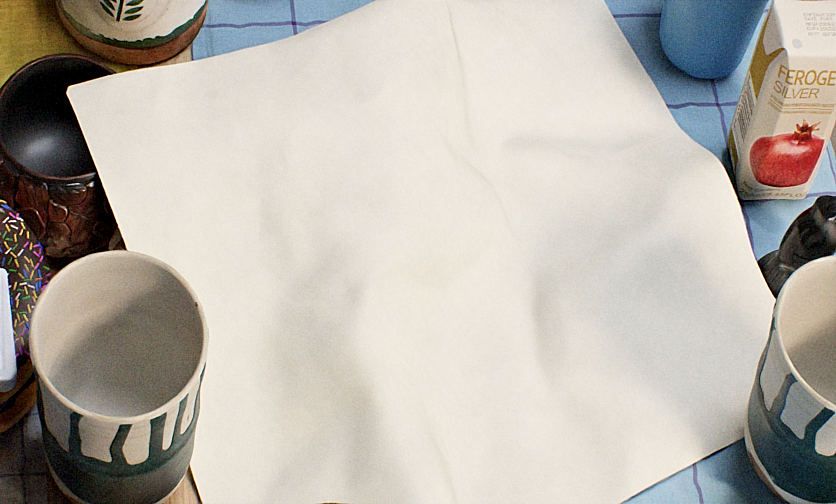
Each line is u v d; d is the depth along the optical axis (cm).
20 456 98.9
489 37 113.2
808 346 102.6
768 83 106.2
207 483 99.2
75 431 90.5
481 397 103.6
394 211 103.3
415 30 108.5
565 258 108.3
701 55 114.8
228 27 114.5
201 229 101.7
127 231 99.7
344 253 102.1
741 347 107.3
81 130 107.8
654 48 117.6
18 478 98.3
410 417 99.3
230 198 102.8
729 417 104.7
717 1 111.4
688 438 103.3
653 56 117.3
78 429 90.2
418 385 101.4
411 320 103.4
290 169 103.3
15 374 93.1
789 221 112.3
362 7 109.2
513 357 105.1
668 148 112.4
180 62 112.9
